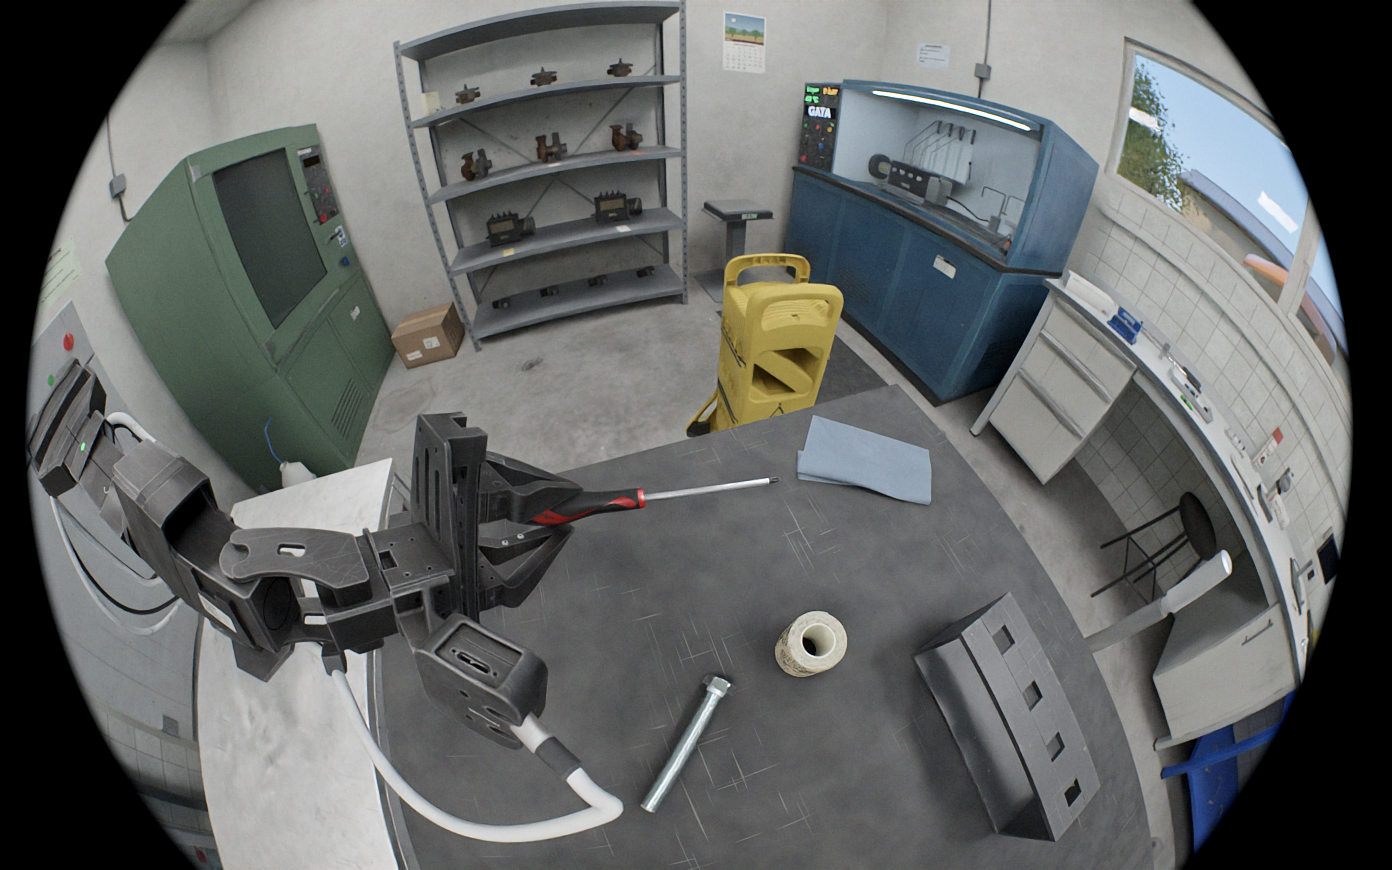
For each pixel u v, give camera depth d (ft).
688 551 1.183
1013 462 4.893
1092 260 3.563
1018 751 0.450
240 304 2.269
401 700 0.762
